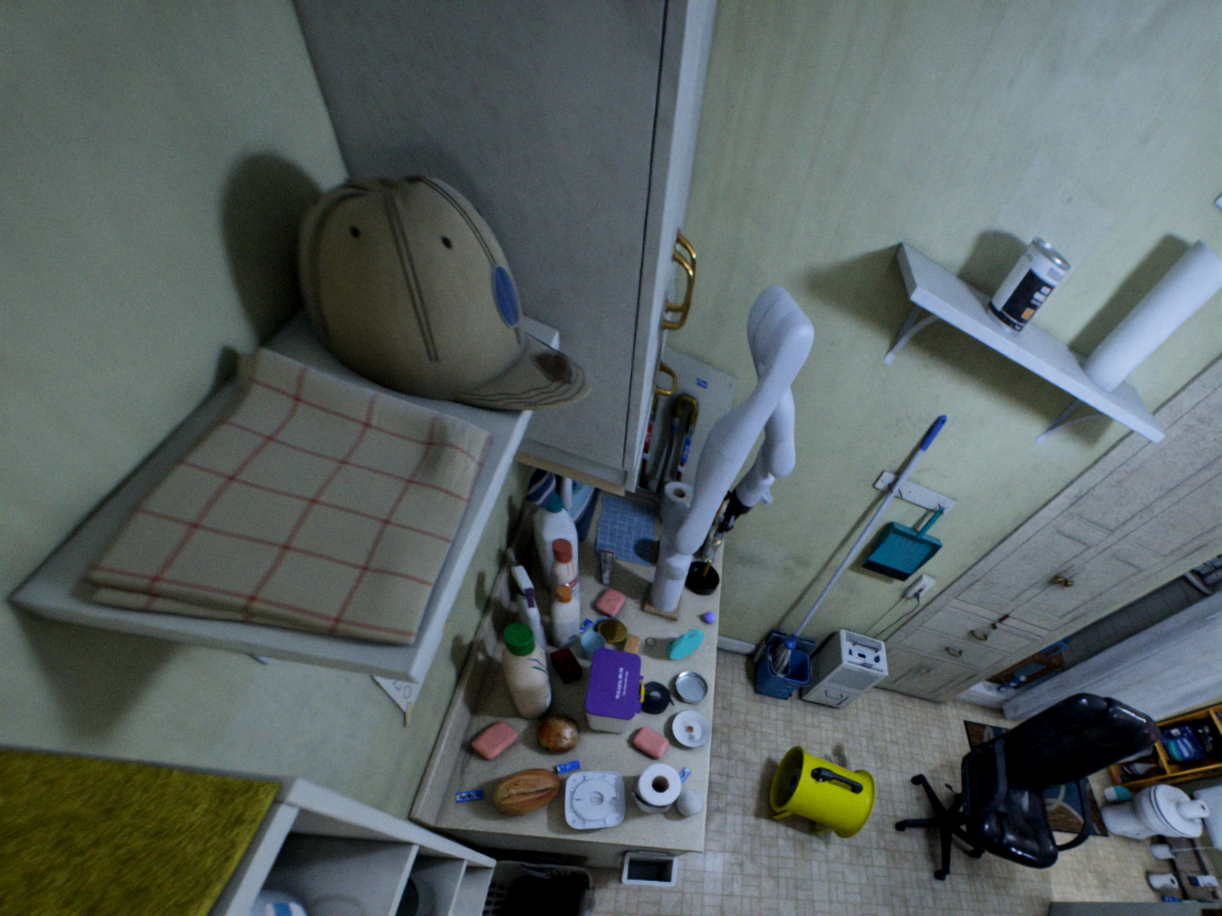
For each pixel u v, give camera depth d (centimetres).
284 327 36.2
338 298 32.7
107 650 28.1
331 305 33.2
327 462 32.1
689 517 93.4
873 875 220.6
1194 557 166.4
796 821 217.6
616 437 61.9
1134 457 132.1
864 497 151.7
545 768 97.8
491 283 35.7
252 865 21.8
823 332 108.9
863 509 156.2
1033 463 137.3
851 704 263.0
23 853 19.0
